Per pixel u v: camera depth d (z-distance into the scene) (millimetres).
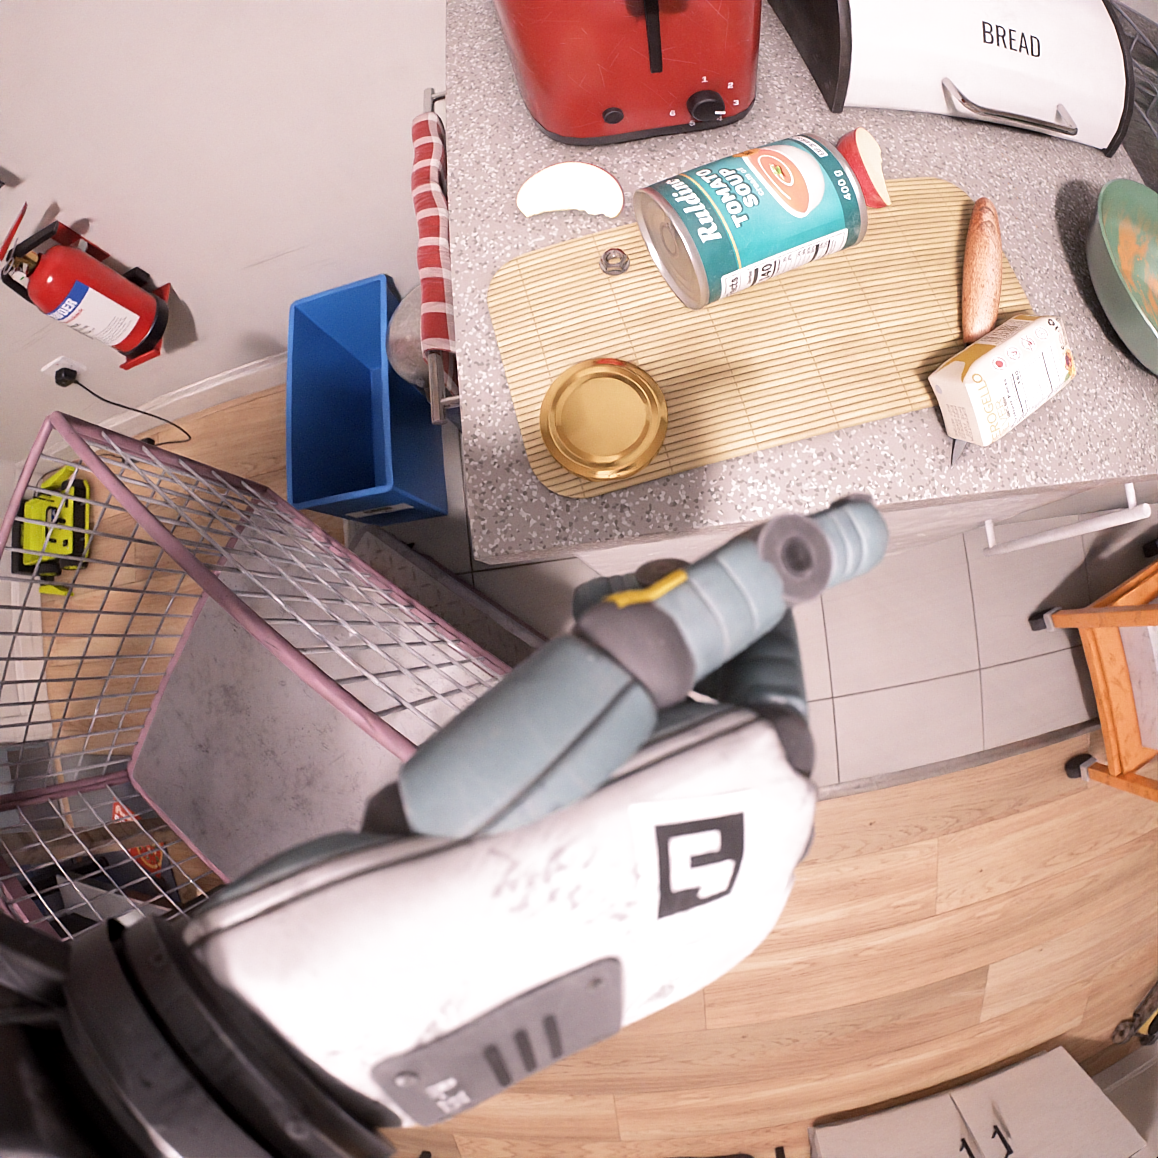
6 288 685
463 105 395
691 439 351
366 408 1324
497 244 380
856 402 340
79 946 62
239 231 819
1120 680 899
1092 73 244
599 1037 91
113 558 1433
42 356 942
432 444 1247
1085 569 1123
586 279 365
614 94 319
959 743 1143
